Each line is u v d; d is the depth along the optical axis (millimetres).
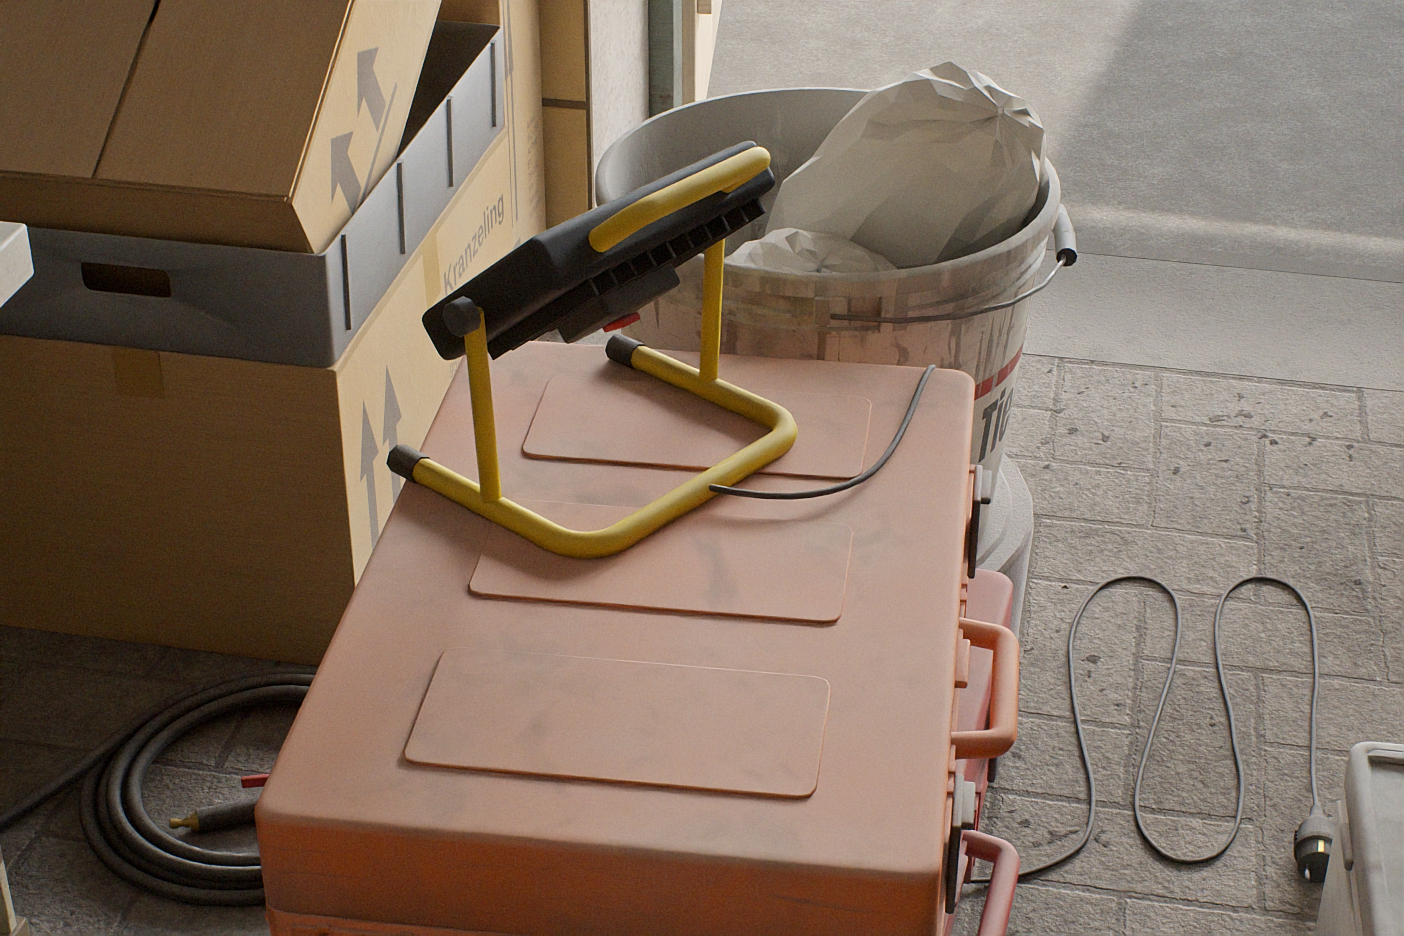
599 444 1644
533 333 1514
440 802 1311
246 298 2133
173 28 2133
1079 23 3932
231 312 2145
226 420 2210
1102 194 3340
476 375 1496
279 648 2345
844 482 1606
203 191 2049
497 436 1658
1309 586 2478
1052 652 2374
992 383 1938
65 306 2180
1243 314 3013
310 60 2099
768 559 1520
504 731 1363
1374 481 2662
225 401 2199
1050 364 2897
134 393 2213
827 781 1328
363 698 1393
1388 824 1831
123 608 2359
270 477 2234
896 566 1517
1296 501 2624
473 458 1632
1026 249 1864
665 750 1348
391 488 2370
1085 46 3840
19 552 2349
